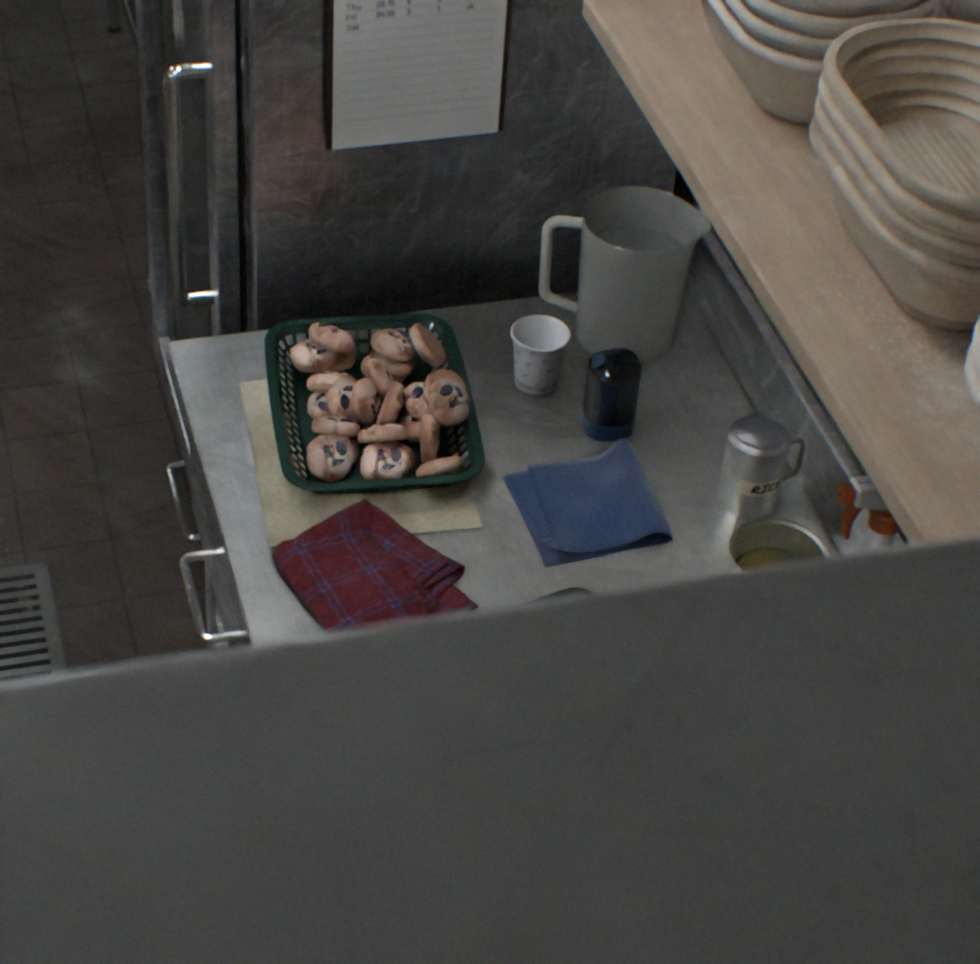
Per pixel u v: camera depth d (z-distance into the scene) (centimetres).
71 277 429.0
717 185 187.6
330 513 243.6
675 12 210.3
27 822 23.7
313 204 265.5
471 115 259.9
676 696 25.4
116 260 433.7
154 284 351.2
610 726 25.0
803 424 246.3
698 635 26.1
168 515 377.2
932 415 164.6
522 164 268.8
